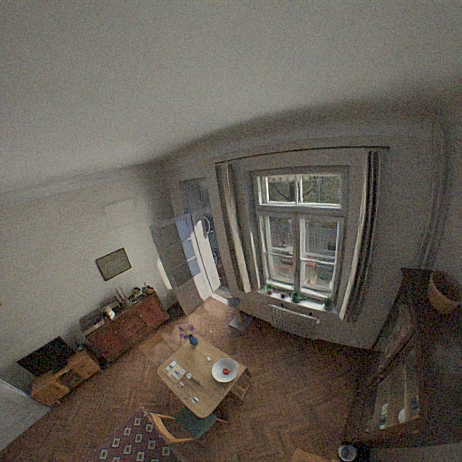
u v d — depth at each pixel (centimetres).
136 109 57.4
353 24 23.7
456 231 79.5
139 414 78.0
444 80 34.6
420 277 93.3
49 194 89.8
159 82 43.9
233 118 114.4
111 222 190.9
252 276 246.7
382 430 35.7
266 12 21.7
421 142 98.3
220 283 387.3
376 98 75.3
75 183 125.6
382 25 20.9
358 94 74.3
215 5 16.8
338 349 204.9
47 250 89.0
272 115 117.4
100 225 172.6
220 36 29.0
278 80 63.5
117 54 19.2
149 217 258.9
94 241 162.9
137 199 233.1
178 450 54.5
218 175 185.9
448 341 41.6
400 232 131.3
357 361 176.9
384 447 40.0
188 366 127.1
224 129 141.4
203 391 101.4
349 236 157.7
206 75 50.2
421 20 13.8
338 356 192.7
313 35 31.5
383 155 119.1
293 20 25.1
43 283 77.4
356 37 29.2
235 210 207.5
